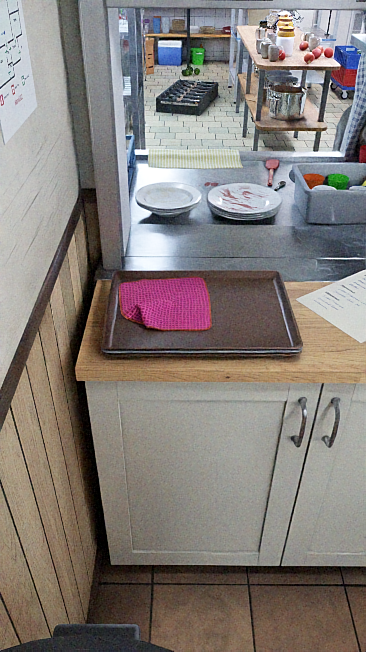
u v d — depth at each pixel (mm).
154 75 7484
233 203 1749
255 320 1198
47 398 1032
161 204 1747
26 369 894
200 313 1212
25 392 886
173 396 1169
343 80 6357
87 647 427
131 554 1573
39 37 949
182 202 1760
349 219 1685
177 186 1796
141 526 1496
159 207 1653
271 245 1531
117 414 1204
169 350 1098
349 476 1355
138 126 3103
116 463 1312
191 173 2038
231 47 6642
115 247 1373
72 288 1263
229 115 5894
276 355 1105
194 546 1560
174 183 1808
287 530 1494
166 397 1171
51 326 1059
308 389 1154
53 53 1051
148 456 1307
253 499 1416
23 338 855
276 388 1153
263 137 5275
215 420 1227
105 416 1208
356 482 1370
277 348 1094
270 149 4987
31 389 925
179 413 1213
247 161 2151
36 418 955
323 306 1283
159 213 1687
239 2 1035
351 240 1561
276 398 1172
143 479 1364
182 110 5890
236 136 5292
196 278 1332
